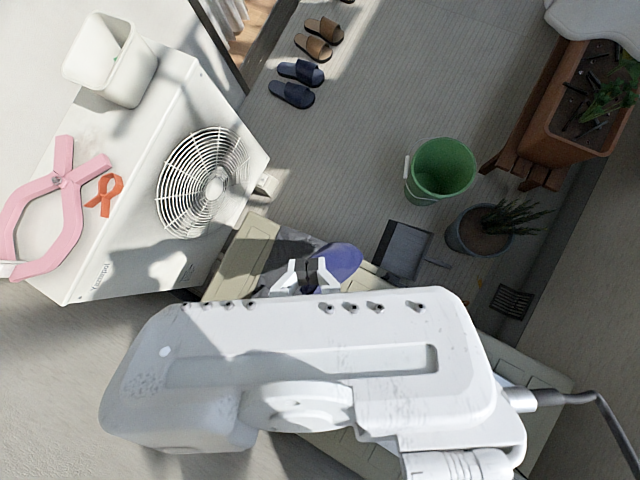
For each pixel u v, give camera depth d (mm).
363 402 100
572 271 858
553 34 1138
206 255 1031
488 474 89
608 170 921
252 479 516
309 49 1230
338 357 118
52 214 588
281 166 1244
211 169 878
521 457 94
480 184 1119
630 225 740
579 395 109
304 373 114
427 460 93
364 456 560
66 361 555
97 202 570
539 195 1084
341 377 111
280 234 627
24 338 555
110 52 573
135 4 702
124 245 646
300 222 1205
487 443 96
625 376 575
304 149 1236
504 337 1009
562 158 811
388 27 1240
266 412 103
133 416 94
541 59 1134
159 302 1001
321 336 125
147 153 580
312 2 1304
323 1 1298
